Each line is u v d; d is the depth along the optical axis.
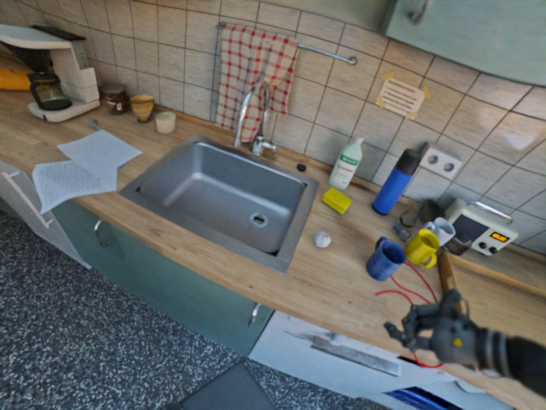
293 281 0.622
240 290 0.593
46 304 1.146
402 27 0.406
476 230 0.783
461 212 0.779
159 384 1.017
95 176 0.736
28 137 0.814
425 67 0.669
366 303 0.608
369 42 0.690
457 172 0.819
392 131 0.834
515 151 0.701
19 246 1.340
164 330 1.219
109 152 0.841
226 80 0.863
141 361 1.071
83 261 1.250
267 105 0.886
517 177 0.742
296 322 0.655
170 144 0.956
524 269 0.824
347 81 0.791
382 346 0.542
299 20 0.723
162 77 1.030
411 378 0.677
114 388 0.965
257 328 0.784
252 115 0.891
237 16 0.774
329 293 0.614
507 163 0.731
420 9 0.380
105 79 1.149
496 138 0.700
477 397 0.763
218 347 1.221
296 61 0.810
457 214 0.791
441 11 0.371
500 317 0.626
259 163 0.971
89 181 0.713
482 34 0.370
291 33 0.756
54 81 0.870
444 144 0.783
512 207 0.807
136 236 0.639
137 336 1.155
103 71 1.121
